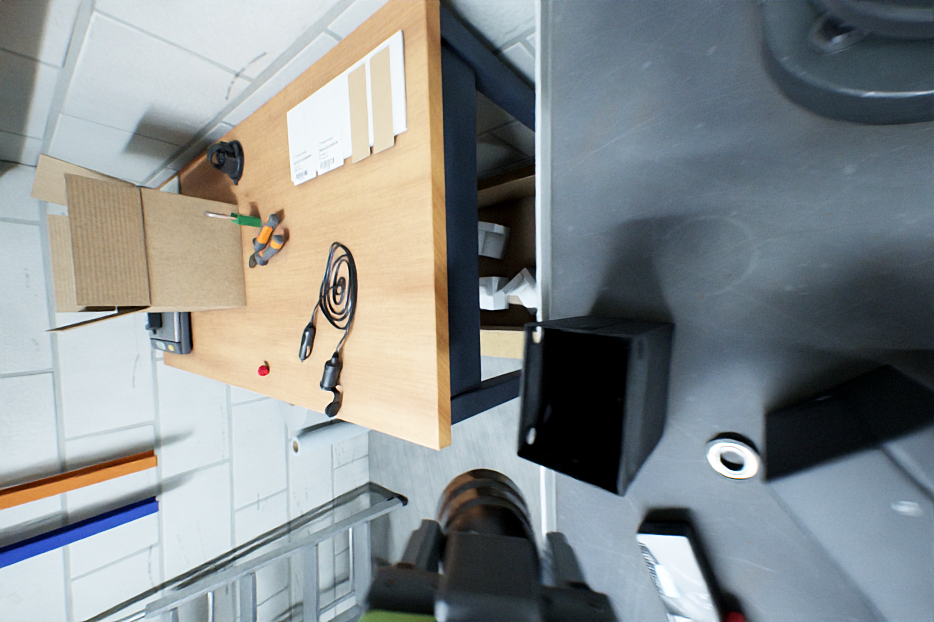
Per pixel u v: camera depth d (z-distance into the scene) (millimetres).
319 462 1851
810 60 231
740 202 290
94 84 737
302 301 716
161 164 1134
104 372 1265
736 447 294
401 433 547
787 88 259
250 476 1609
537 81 369
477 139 976
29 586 1152
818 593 275
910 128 238
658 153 323
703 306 307
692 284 311
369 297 581
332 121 607
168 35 608
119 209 715
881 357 250
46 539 1110
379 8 529
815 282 267
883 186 246
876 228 249
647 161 329
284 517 1725
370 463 2079
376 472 2047
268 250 737
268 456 1663
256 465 1626
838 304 260
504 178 1151
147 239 750
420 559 174
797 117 269
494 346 1206
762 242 283
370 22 542
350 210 600
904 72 209
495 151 1055
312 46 629
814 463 177
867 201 250
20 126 905
